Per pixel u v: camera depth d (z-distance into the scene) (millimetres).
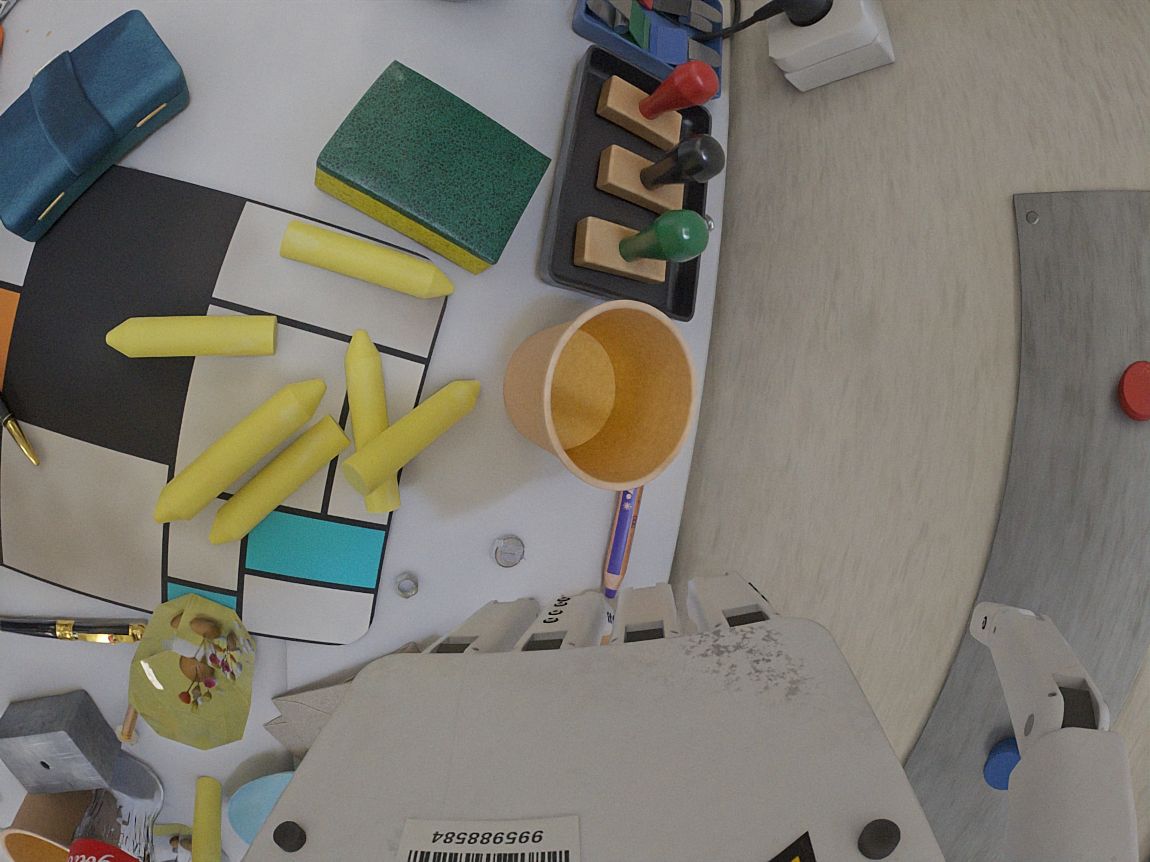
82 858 63
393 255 196
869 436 230
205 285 165
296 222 171
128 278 142
